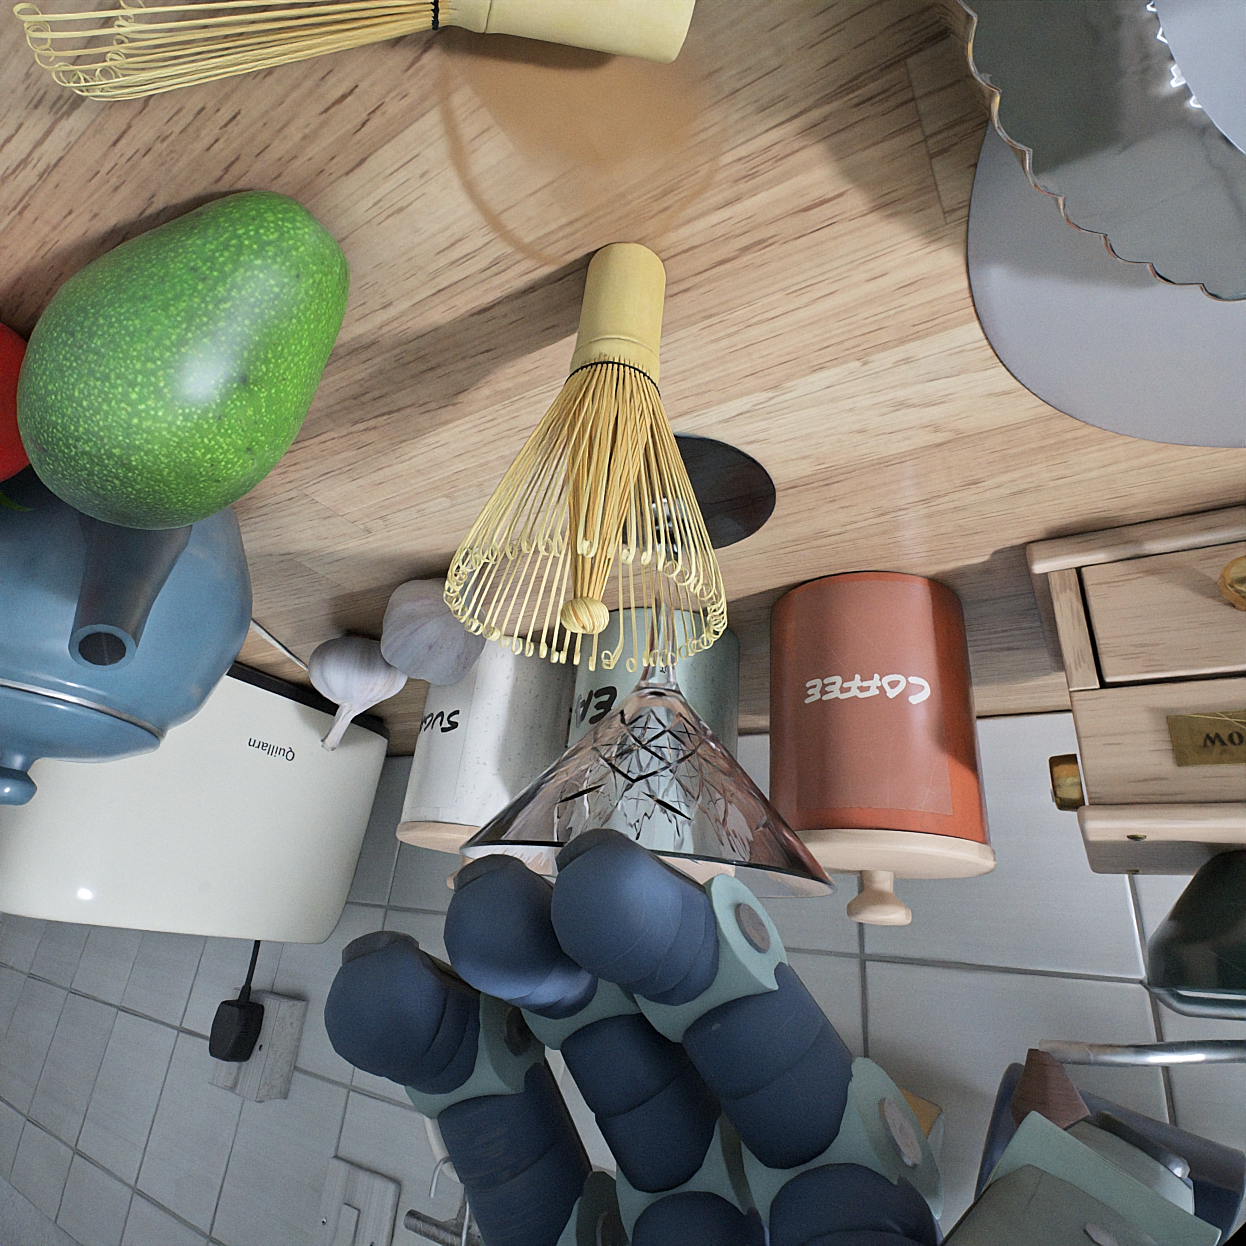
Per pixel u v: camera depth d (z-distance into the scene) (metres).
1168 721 0.241
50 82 0.162
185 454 0.171
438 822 0.391
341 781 0.594
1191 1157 0.281
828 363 0.216
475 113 0.160
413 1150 0.575
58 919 0.429
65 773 0.446
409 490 0.304
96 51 0.104
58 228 0.200
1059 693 0.429
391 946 0.072
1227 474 0.239
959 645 0.317
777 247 0.182
